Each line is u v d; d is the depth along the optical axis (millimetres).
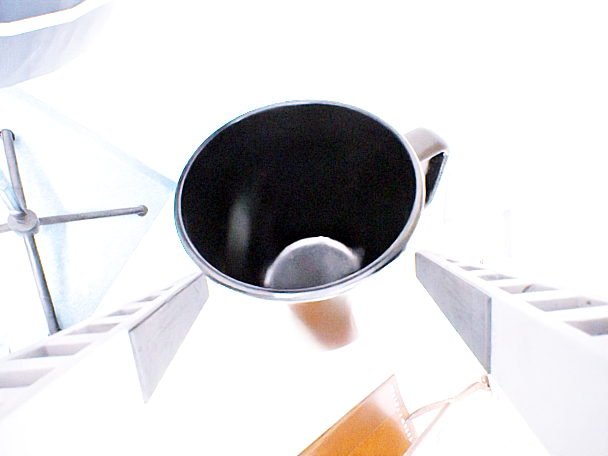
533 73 431
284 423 283
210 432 253
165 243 275
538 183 573
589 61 398
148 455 229
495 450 401
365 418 316
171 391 247
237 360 278
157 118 775
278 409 284
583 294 63
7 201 616
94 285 872
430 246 446
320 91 422
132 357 72
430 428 278
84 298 852
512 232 528
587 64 401
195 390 256
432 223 462
